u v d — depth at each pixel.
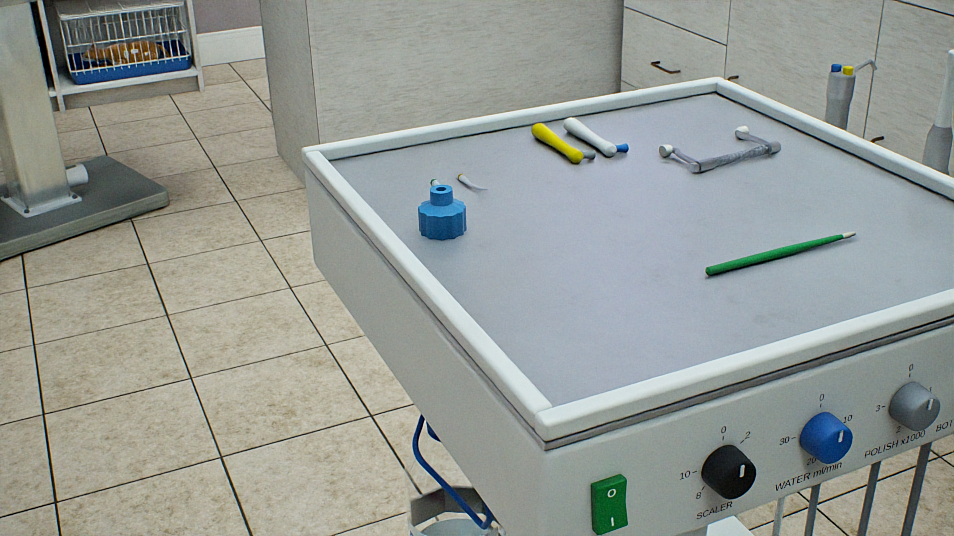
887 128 2.199
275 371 2.274
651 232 0.683
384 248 0.652
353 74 2.888
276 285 2.634
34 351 2.372
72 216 2.916
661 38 2.908
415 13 2.891
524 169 0.787
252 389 2.213
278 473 1.956
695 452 0.529
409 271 0.617
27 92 2.831
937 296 0.574
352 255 0.729
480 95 3.086
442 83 3.017
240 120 3.794
